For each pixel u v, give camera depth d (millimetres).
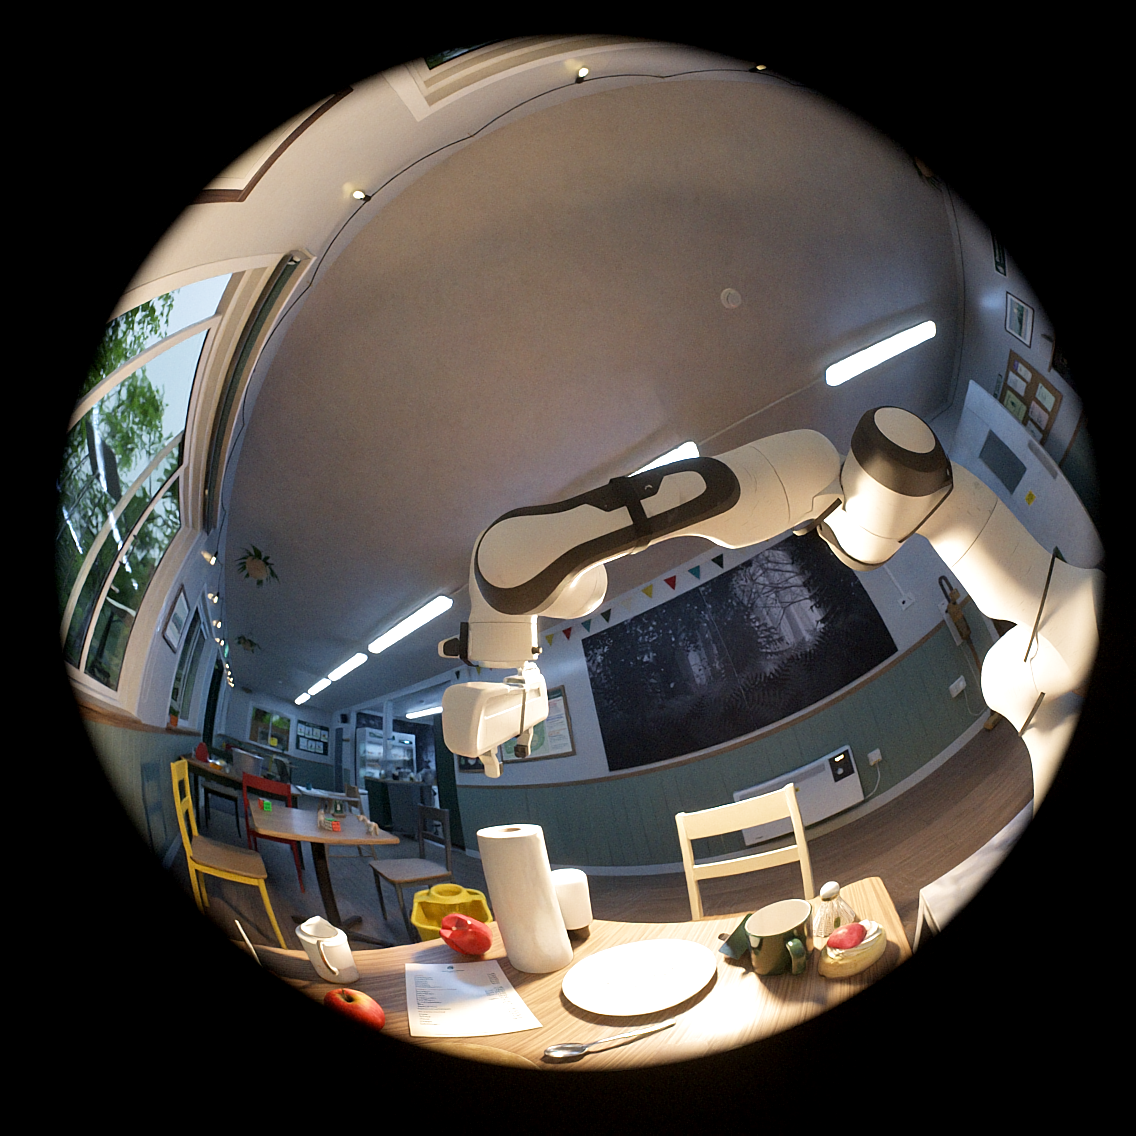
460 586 2203
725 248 719
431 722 6611
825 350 1093
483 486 1553
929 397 1255
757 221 577
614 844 1576
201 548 806
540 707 396
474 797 2412
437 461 1369
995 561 90
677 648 2189
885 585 1418
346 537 1584
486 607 341
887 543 205
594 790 1924
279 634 2325
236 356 397
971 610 828
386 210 411
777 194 423
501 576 239
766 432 1552
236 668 3066
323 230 284
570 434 1412
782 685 1611
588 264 791
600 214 616
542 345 1043
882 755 932
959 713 632
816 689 1454
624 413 1365
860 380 1230
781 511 255
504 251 698
